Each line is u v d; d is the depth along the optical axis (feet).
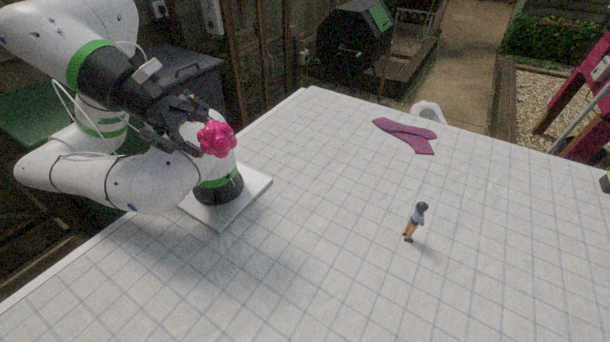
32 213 4.567
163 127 1.518
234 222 2.369
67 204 5.044
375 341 1.709
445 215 2.469
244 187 2.620
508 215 2.482
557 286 1.995
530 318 1.827
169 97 1.582
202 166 1.901
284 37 6.403
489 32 15.673
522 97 9.414
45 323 1.752
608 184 2.683
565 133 4.696
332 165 2.956
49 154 2.095
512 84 9.297
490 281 2.014
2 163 4.027
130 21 1.667
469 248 2.218
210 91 4.838
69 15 1.363
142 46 5.387
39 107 3.409
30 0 1.303
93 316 1.788
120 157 1.736
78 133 2.361
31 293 1.890
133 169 1.635
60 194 4.875
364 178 2.813
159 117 1.494
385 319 1.806
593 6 12.214
